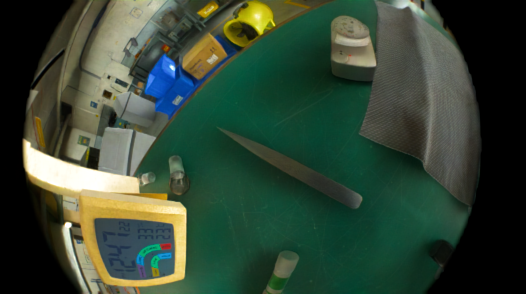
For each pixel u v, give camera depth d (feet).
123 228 0.230
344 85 0.276
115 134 2.281
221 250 0.332
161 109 4.507
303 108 0.319
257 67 0.425
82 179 0.359
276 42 0.416
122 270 0.174
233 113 0.424
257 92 0.398
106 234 0.180
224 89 0.475
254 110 0.387
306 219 0.257
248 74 0.436
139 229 0.269
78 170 0.350
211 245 0.352
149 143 2.913
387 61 0.213
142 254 0.253
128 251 0.219
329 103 0.289
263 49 0.436
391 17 0.183
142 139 2.747
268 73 0.396
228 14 6.483
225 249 0.327
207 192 0.403
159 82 3.936
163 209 0.341
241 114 0.407
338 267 0.186
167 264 0.310
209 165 0.423
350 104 0.263
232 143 0.398
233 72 0.477
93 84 6.756
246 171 0.355
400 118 0.179
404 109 0.173
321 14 0.350
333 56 0.231
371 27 0.242
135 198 0.306
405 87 0.180
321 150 0.278
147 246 0.275
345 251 0.193
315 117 0.300
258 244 0.290
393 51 0.199
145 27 6.470
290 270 0.205
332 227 0.225
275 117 0.350
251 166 0.351
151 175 0.571
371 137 0.223
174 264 0.330
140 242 0.260
